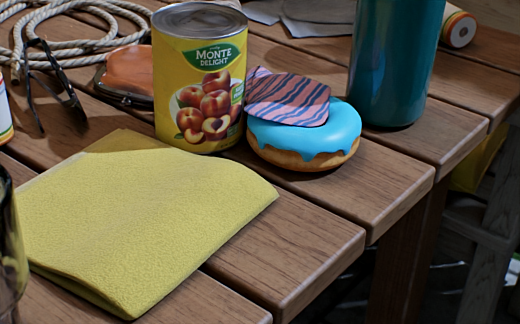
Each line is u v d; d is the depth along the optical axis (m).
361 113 0.613
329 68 0.718
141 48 0.702
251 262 0.461
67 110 0.619
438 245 1.052
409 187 0.545
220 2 0.704
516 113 0.849
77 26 0.780
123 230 0.455
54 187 0.506
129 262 0.430
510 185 0.923
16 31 0.739
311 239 0.484
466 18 0.756
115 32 0.758
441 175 0.588
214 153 0.580
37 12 0.791
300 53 0.746
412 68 0.581
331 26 0.810
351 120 0.558
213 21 0.542
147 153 0.549
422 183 0.556
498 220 0.957
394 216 0.532
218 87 0.539
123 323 0.411
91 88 0.658
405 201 0.539
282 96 0.584
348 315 1.435
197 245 0.454
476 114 0.649
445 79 0.710
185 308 0.424
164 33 0.519
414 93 0.597
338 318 1.426
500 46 0.788
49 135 0.582
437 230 0.942
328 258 0.468
